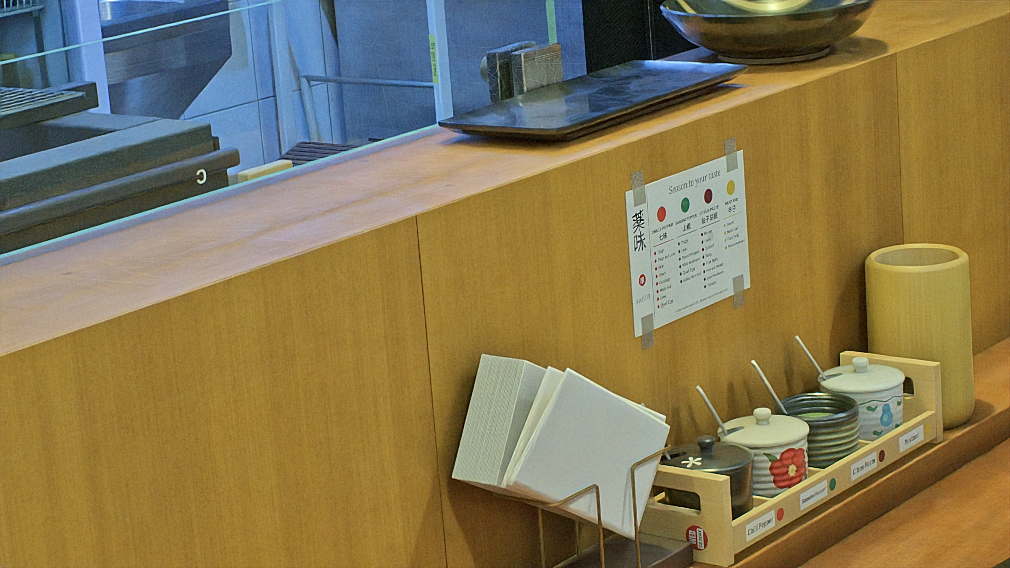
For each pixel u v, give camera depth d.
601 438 1.688
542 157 1.764
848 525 1.904
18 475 1.375
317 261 1.549
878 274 2.025
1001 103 2.238
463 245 1.660
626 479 1.732
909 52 2.101
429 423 1.649
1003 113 2.243
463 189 1.680
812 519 1.865
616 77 1.994
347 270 1.572
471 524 1.694
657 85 1.945
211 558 1.500
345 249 1.568
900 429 1.967
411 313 1.624
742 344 1.940
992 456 2.057
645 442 1.741
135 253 1.570
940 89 2.148
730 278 1.916
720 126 1.887
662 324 1.850
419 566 1.655
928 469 1.996
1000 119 2.240
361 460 1.599
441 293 1.646
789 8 2.169
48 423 1.389
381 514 1.620
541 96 1.928
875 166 2.074
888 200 2.096
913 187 2.127
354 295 1.579
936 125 2.149
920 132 2.128
